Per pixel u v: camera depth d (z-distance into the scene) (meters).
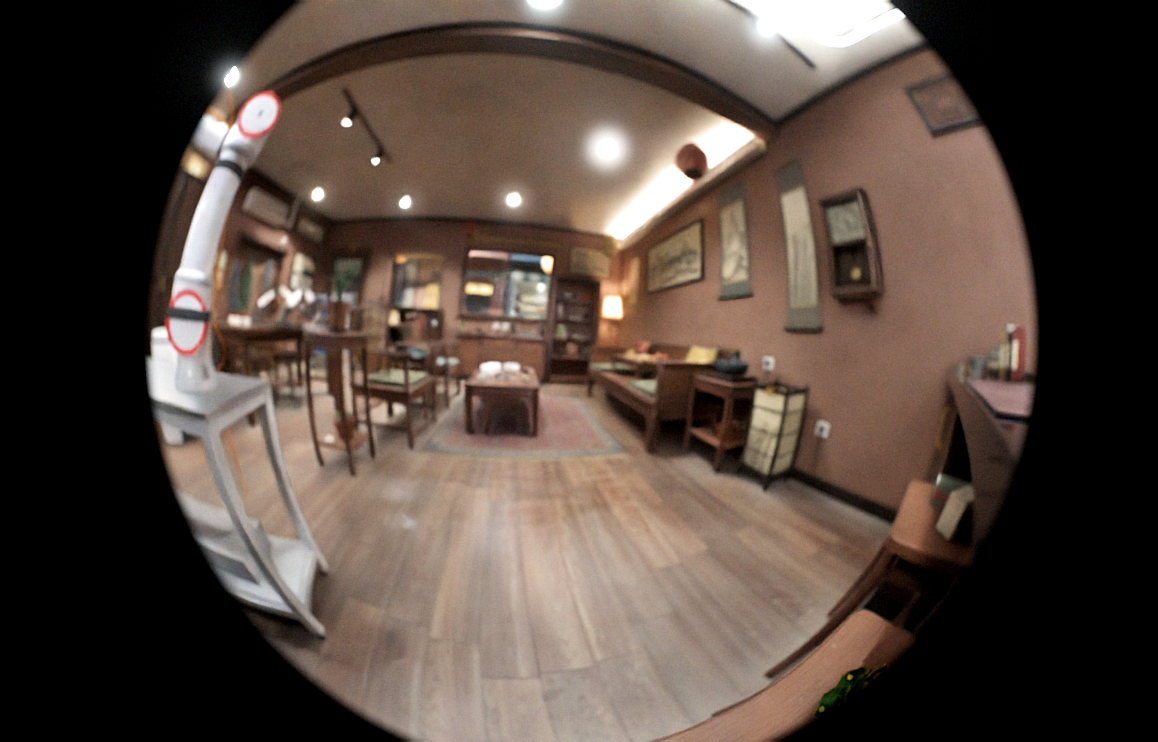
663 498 1.222
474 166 2.452
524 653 0.326
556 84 1.362
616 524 1.003
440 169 2.413
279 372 1.873
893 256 0.716
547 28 0.822
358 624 0.196
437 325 3.763
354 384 1.273
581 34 0.881
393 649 0.183
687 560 0.742
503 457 1.564
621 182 2.804
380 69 0.795
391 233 3.572
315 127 0.995
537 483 1.314
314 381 2.065
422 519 0.805
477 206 3.514
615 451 1.833
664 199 3.087
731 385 1.465
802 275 1.362
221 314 0.878
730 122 1.408
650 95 1.418
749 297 1.867
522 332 3.971
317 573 0.267
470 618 0.408
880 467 0.686
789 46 0.584
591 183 2.882
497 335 3.780
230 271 0.960
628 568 0.723
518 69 1.181
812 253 1.268
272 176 1.210
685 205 2.773
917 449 0.495
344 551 0.436
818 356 1.239
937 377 0.461
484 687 0.178
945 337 0.428
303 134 0.974
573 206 3.545
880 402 0.786
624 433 2.239
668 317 3.100
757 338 1.769
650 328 3.537
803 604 0.356
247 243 1.178
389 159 1.963
